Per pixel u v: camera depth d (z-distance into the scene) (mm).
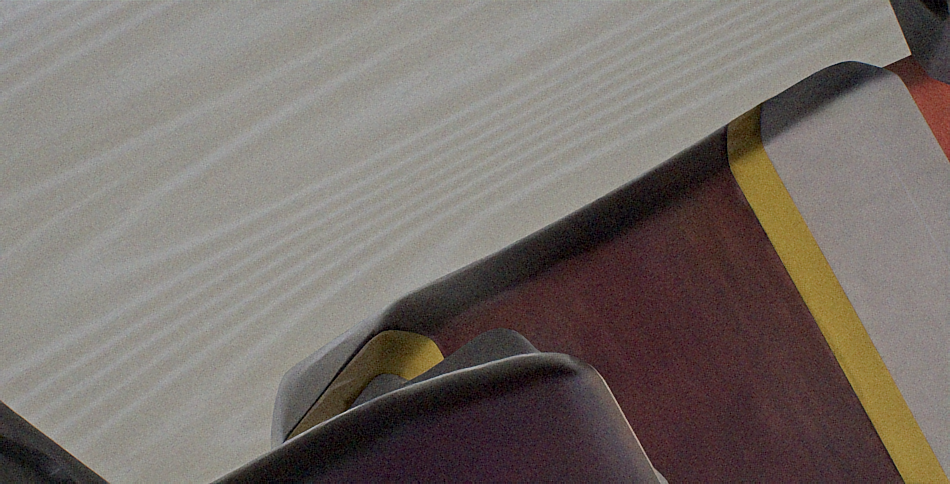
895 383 84
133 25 406
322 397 81
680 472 86
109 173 416
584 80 448
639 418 86
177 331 437
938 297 83
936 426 83
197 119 419
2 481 79
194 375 442
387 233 445
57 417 434
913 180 83
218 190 427
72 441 438
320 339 450
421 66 432
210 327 439
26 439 83
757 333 86
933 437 83
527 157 450
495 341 69
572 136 452
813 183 84
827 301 85
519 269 86
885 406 84
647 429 86
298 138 429
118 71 408
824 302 85
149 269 428
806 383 86
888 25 471
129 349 434
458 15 431
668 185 88
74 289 424
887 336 84
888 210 83
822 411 86
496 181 450
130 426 442
